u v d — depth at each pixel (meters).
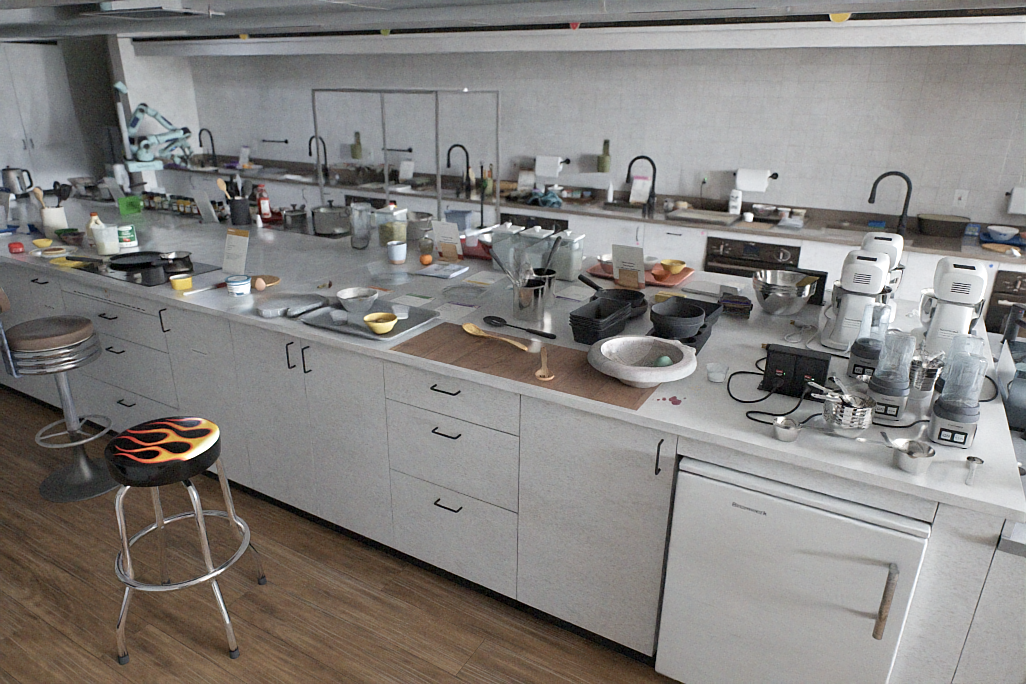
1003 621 1.590
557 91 5.595
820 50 4.574
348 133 6.840
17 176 5.092
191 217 4.505
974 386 1.826
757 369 2.196
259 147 7.537
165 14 3.066
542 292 2.599
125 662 2.239
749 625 1.899
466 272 3.276
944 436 1.726
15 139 7.739
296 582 2.615
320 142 7.064
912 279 4.147
